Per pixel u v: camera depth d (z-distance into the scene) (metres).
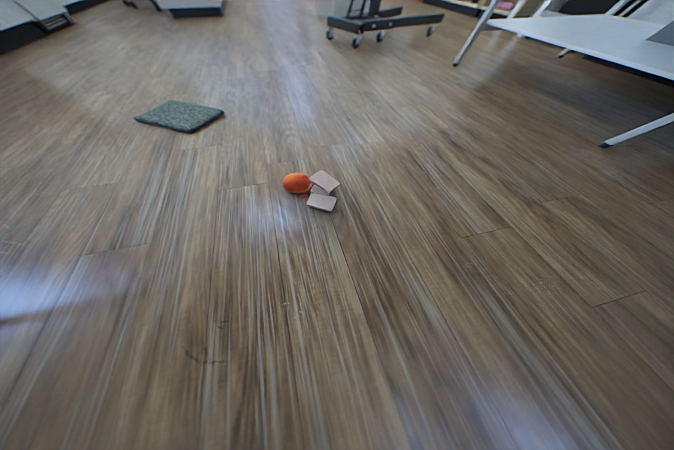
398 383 0.286
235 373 0.292
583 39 0.684
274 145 0.633
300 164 0.577
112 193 0.506
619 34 0.728
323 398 0.276
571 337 0.321
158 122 0.680
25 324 0.329
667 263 0.398
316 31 1.529
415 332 0.324
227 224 0.450
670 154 0.613
